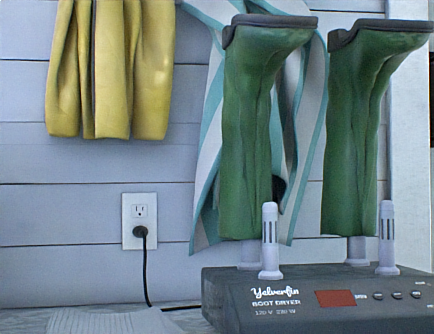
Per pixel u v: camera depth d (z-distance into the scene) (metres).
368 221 1.204
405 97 1.507
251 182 1.152
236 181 1.162
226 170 1.185
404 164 1.505
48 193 1.378
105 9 1.292
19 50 1.371
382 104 1.518
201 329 1.154
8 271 1.361
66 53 1.325
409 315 1.002
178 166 1.429
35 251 1.372
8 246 1.376
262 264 1.071
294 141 1.400
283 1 1.364
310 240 1.482
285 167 1.346
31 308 1.362
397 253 1.499
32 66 1.375
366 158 1.189
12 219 1.364
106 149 1.401
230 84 1.165
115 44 1.291
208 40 1.445
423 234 1.511
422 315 1.005
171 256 1.424
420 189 1.511
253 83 1.111
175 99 1.430
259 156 1.150
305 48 1.434
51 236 1.378
